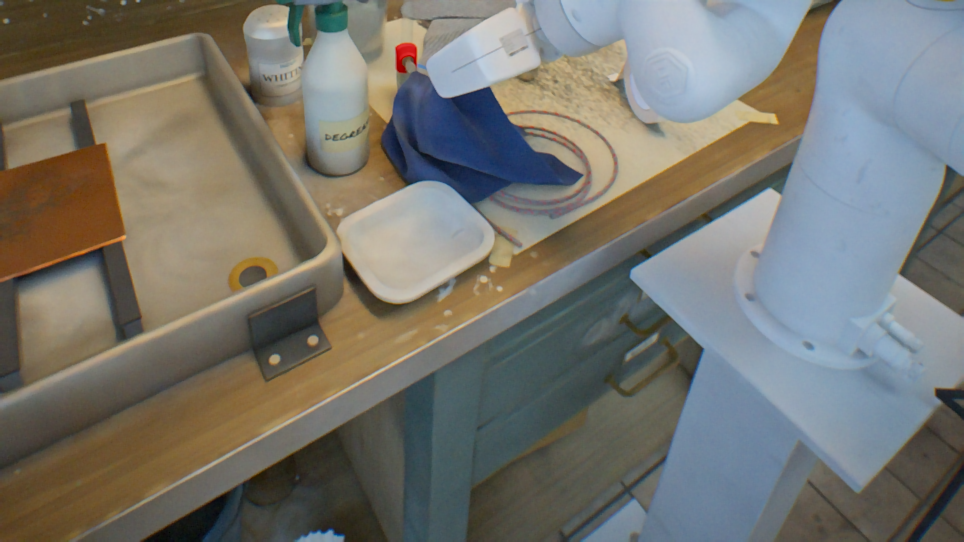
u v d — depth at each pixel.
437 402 0.650
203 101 0.806
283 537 1.030
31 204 0.617
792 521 1.200
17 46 0.894
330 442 1.158
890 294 0.553
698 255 0.641
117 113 0.781
